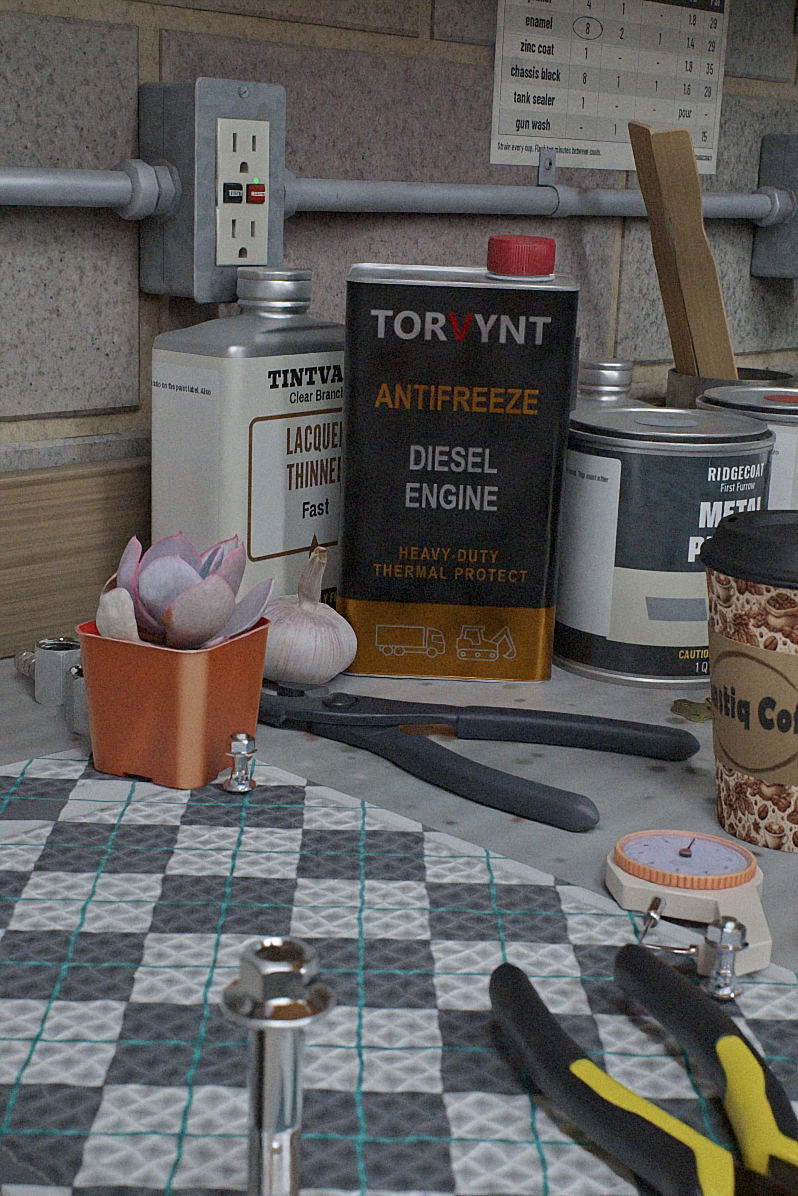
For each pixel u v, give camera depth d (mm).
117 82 823
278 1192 361
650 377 1203
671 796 662
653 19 1117
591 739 710
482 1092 437
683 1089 443
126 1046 454
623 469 786
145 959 504
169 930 524
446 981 497
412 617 796
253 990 348
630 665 805
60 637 761
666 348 1203
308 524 827
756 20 1205
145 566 662
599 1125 404
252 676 662
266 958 351
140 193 802
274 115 835
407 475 776
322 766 681
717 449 778
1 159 784
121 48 821
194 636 632
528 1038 434
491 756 701
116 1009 474
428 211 979
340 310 962
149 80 841
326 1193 392
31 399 821
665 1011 457
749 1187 375
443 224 1010
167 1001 479
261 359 780
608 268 1135
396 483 777
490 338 756
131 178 803
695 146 1180
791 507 900
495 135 1027
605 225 1124
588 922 540
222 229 822
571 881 578
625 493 788
